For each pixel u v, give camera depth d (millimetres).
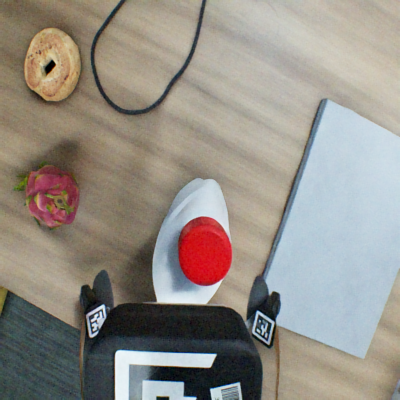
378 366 503
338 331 477
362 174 456
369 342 480
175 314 96
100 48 455
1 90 458
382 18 455
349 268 469
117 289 486
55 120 463
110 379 81
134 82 460
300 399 505
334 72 462
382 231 464
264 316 238
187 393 82
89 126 464
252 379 82
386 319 496
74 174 470
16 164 468
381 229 464
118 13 451
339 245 465
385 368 503
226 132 468
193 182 415
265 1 452
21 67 456
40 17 450
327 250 466
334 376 503
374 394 507
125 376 82
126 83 460
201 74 460
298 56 459
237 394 82
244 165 472
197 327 88
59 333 1259
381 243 466
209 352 82
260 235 481
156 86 461
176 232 231
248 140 469
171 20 453
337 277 470
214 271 196
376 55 460
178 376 82
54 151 467
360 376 504
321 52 459
